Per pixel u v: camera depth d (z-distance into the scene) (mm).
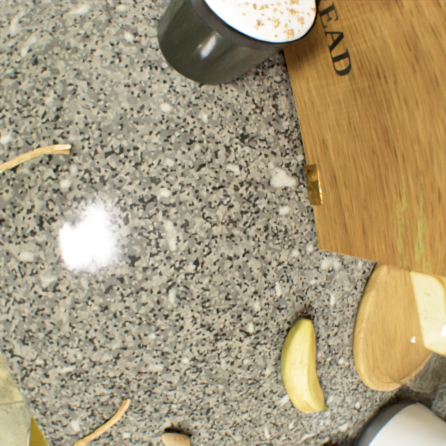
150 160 245
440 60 143
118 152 235
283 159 289
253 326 290
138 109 238
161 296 256
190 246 262
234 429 293
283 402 313
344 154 243
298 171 296
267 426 309
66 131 219
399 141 191
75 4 207
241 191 275
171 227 255
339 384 344
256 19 161
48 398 222
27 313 215
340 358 339
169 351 261
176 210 256
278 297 298
